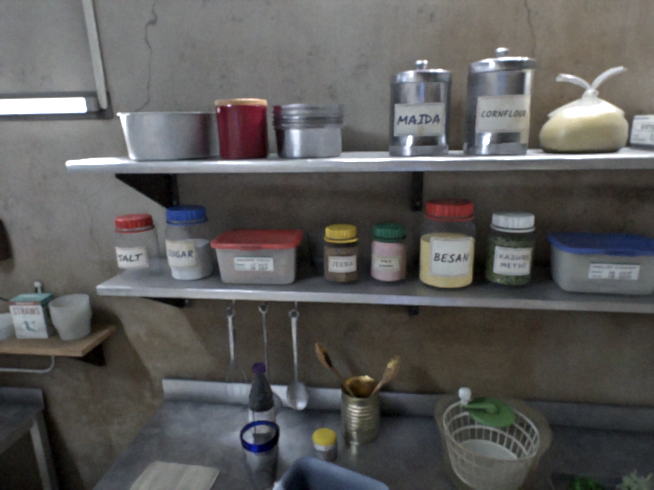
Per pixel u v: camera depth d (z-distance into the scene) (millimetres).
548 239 986
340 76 1052
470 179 1077
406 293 942
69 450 1484
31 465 1524
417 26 1002
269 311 1246
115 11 1082
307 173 1126
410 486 1013
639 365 1146
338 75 1052
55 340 1220
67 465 1503
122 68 1117
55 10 1100
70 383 1408
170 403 1337
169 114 901
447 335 1194
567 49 976
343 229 976
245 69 1077
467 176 1076
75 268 1292
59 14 1102
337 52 1039
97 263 1278
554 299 895
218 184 1165
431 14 992
